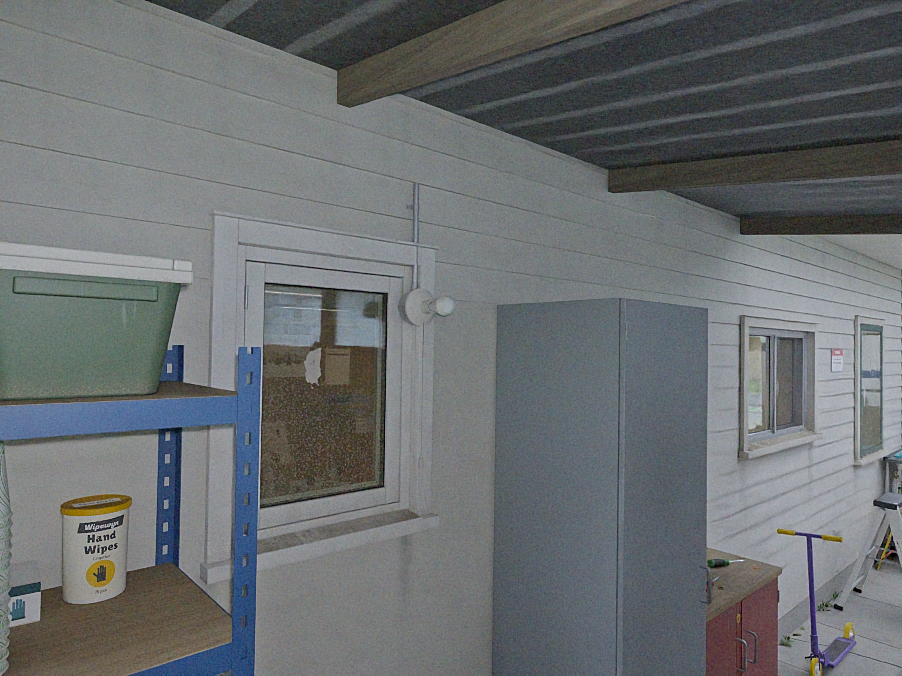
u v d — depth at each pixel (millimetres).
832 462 4362
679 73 1391
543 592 1820
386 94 1479
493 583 1981
